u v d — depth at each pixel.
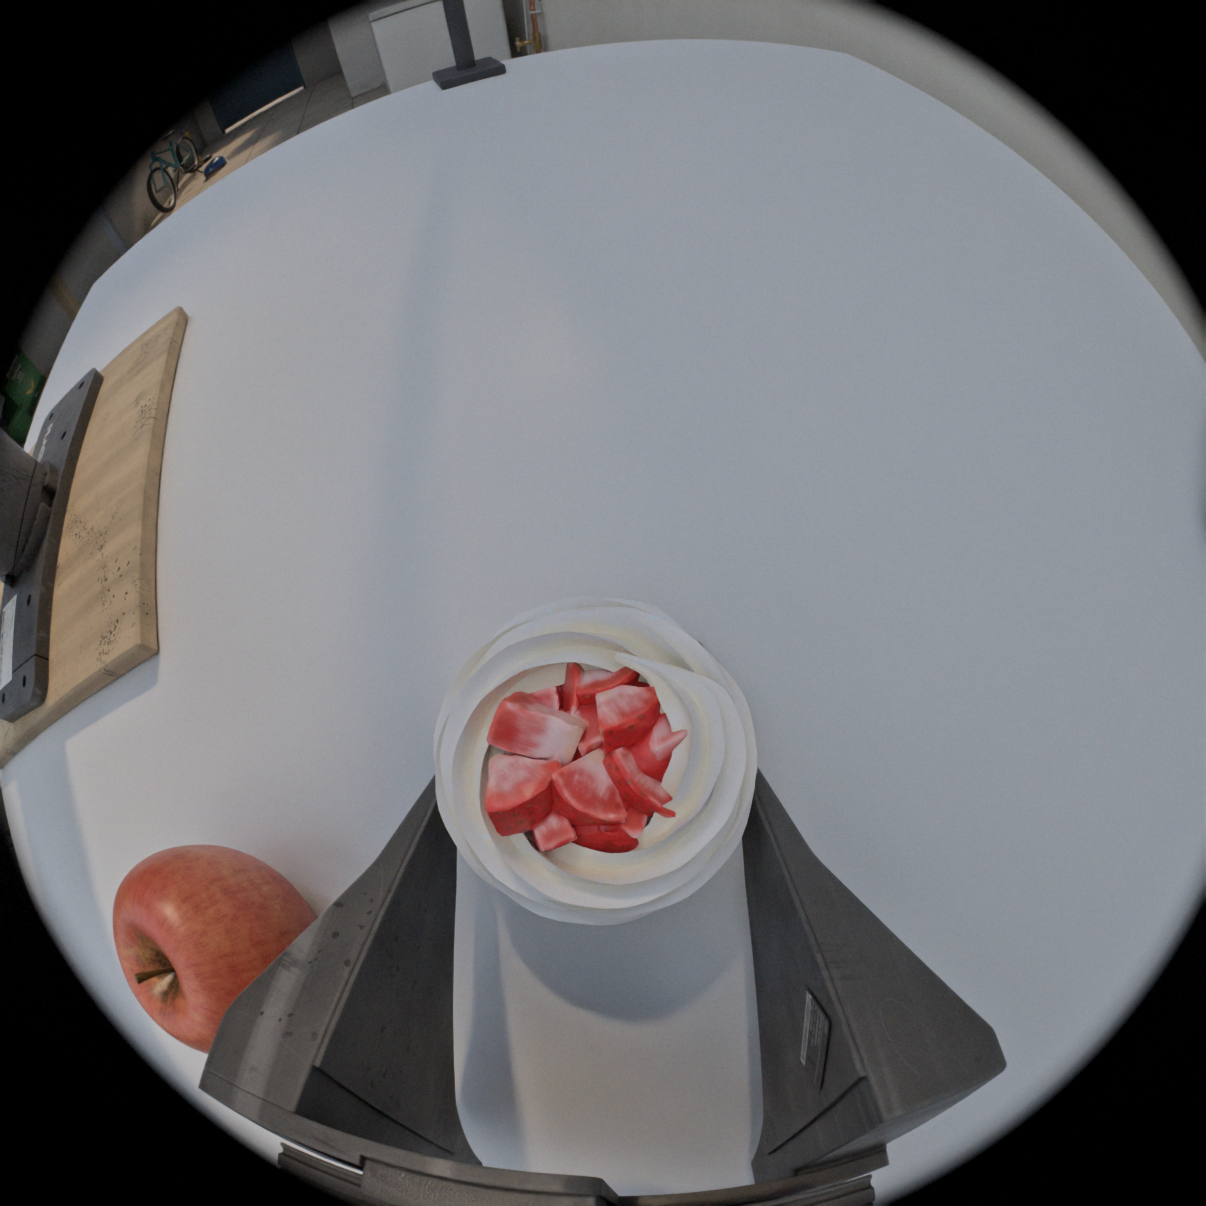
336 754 0.135
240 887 0.092
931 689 0.134
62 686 0.131
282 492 0.162
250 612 0.149
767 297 0.180
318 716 0.138
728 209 0.201
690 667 0.099
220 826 0.128
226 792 0.131
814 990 0.062
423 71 1.226
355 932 0.068
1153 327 0.191
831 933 0.066
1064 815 0.119
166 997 0.067
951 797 0.124
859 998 0.055
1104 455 0.157
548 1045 0.109
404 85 1.258
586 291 0.184
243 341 0.191
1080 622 0.137
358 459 0.164
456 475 0.160
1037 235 0.209
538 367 0.172
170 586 0.154
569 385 0.169
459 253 0.197
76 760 0.134
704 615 0.143
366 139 0.262
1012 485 0.153
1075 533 0.147
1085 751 0.124
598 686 0.094
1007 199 0.223
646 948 0.117
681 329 0.175
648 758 0.087
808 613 0.142
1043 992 0.100
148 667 0.145
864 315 0.177
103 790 0.130
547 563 0.149
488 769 0.086
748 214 0.199
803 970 0.068
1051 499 0.151
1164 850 0.107
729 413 0.163
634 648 0.098
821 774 0.129
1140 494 0.151
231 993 0.071
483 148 0.234
